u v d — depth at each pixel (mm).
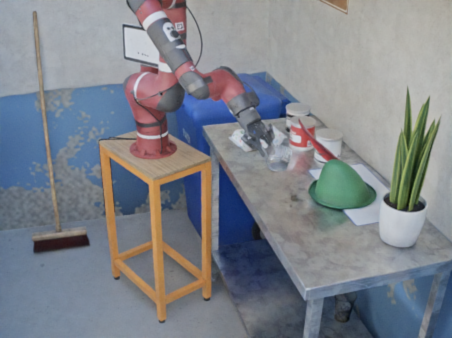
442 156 1838
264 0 3189
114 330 2674
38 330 2652
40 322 2702
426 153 1652
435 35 1783
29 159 3243
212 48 3241
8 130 3131
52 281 2987
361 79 2305
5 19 2855
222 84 1961
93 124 3256
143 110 2435
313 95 2786
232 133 2567
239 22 3211
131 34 2369
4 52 2932
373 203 2038
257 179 2191
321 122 2692
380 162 2242
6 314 2741
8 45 2921
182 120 3107
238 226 3235
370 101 2258
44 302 2835
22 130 3155
